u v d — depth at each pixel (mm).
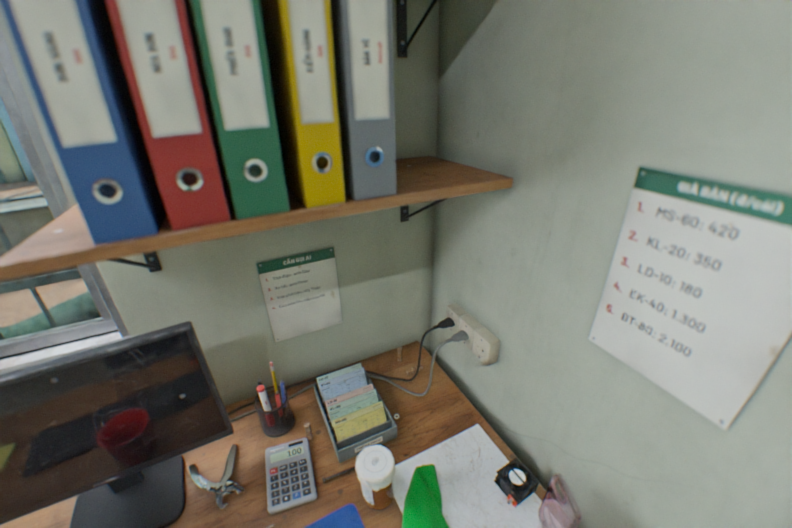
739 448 367
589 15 429
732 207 333
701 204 360
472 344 841
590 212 501
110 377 513
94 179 342
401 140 802
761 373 334
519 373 739
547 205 575
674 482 450
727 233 342
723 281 354
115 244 370
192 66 343
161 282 683
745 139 313
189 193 391
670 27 349
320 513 628
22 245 374
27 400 460
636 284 452
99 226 361
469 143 730
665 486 464
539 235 606
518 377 745
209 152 384
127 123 354
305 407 866
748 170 317
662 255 412
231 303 772
